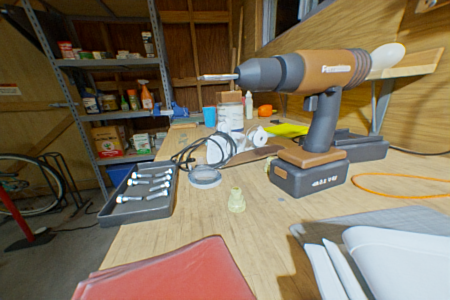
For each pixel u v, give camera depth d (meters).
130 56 1.394
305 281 0.167
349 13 0.574
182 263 0.183
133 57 1.399
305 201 0.279
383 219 0.230
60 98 1.776
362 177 0.337
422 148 0.436
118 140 1.618
